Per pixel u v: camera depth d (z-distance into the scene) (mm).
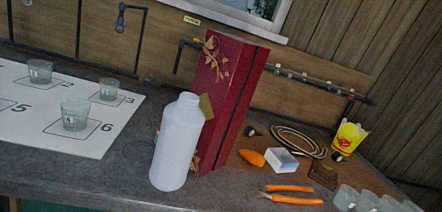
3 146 414
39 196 364
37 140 449
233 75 408
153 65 906
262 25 913
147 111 728
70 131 507
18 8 778
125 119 632
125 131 585
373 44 967
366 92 1069
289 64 952
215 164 543
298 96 1023
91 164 443
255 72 464
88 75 837
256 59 441
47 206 402
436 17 939
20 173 375
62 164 420
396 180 1283
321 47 954
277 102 1027
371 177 816
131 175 452
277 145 809
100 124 570
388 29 944
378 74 1033
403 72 1039
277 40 891
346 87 1024
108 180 421
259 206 489
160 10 819
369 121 1146
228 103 444
